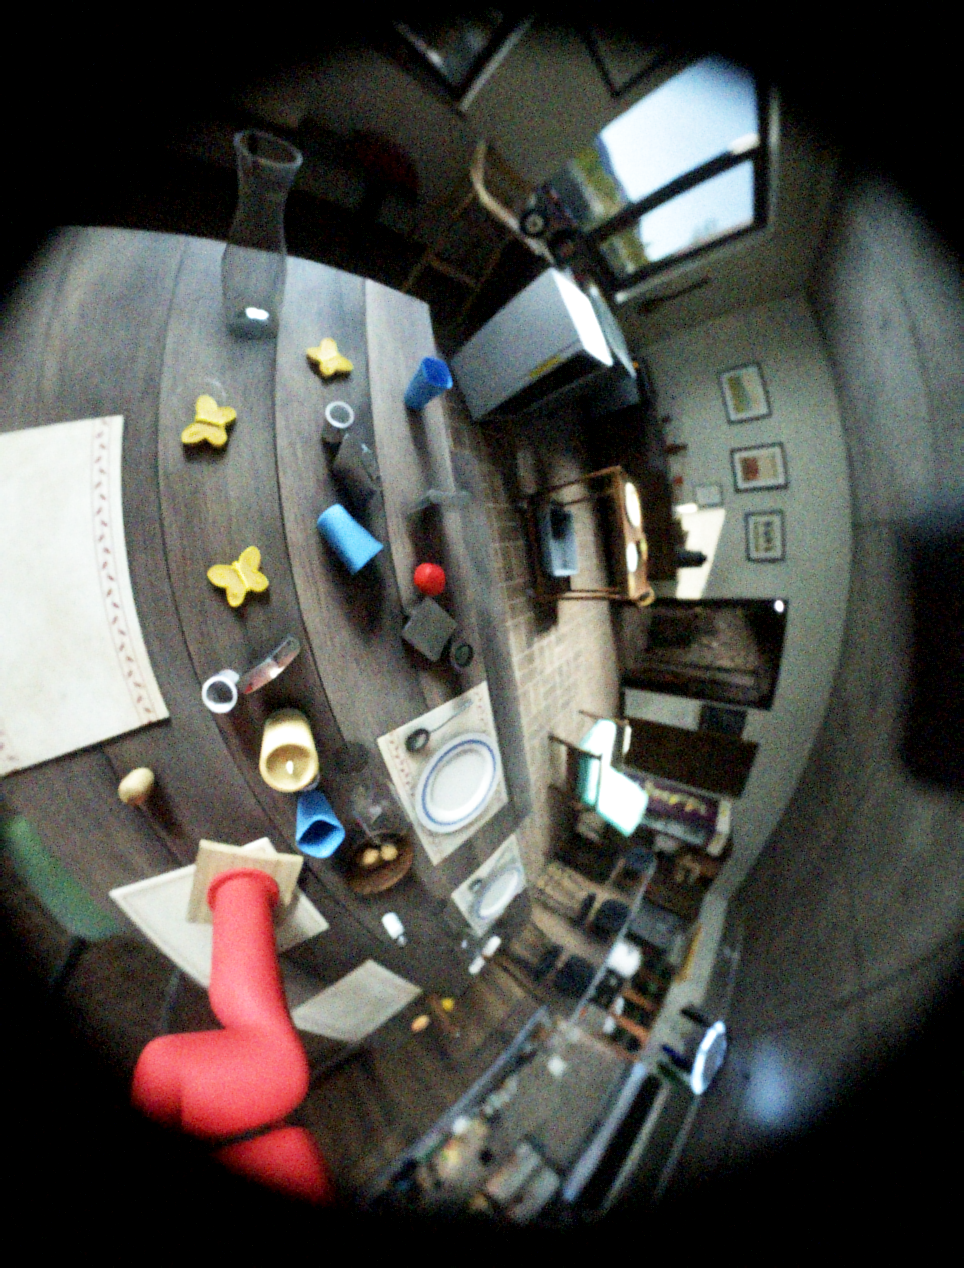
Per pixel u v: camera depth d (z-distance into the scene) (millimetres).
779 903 1251
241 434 246
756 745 2323
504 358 1090
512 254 987
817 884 879
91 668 125
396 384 411
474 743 582
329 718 378
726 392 1705
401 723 475
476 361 1184
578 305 844
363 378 363
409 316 397
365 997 336
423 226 769
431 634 492
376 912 407
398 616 466
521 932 1834
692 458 2235
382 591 441
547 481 2081
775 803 2136
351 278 287
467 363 1220
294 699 338
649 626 4927
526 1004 1127
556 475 2184
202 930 162
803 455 1397
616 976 1269
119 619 155
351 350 334
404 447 444
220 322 170
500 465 1671
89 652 124
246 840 258
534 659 2032
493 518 1649
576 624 2508
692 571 2615
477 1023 1001
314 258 593
